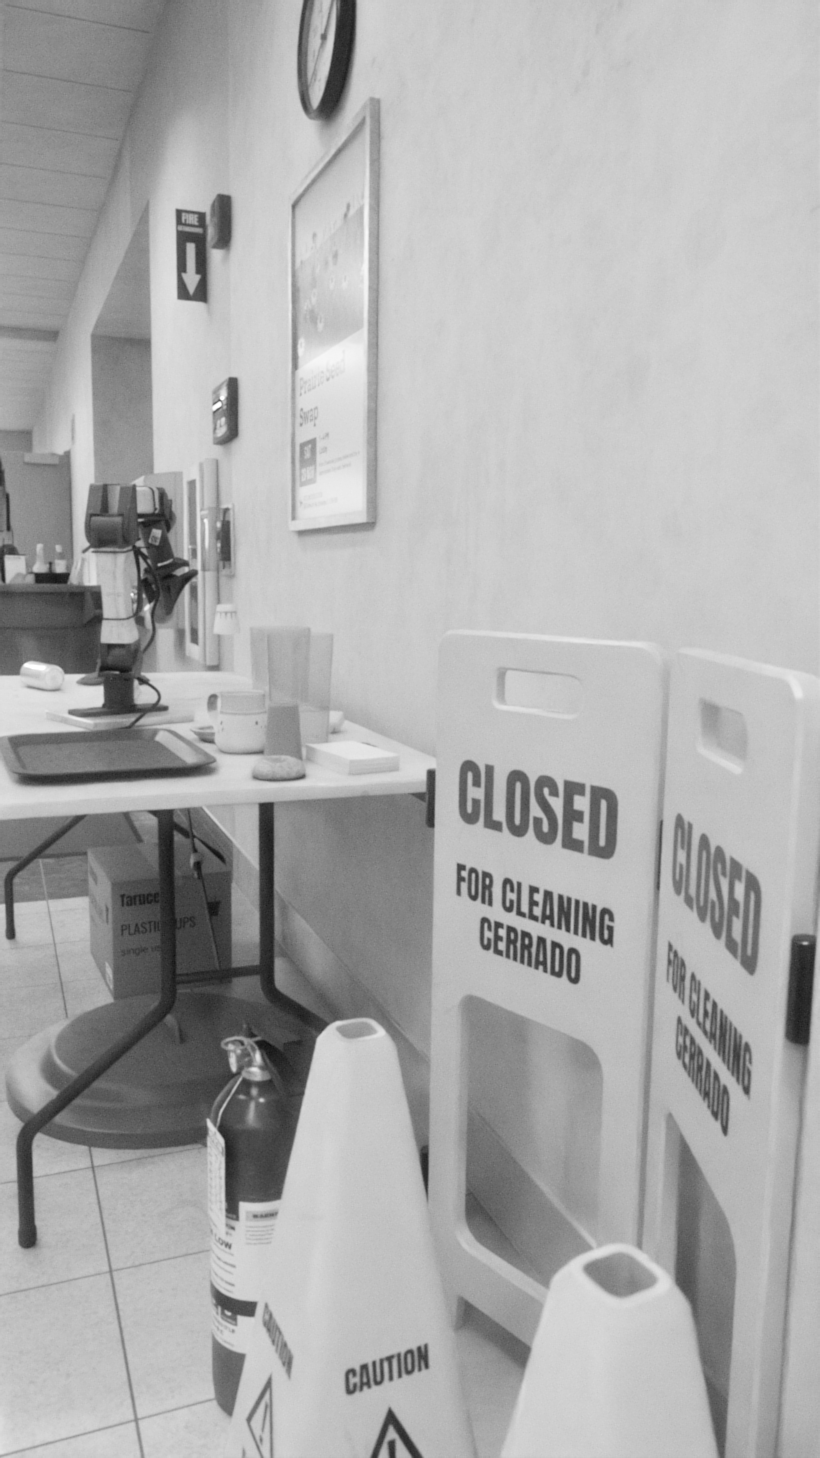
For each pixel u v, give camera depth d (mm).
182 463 4305
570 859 1258
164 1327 1494
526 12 1515
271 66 2805
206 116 3606
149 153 4802
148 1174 1872
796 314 1037
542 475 1522
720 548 1158
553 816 1272
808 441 1028
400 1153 905
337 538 2429
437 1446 913
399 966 2154
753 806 866
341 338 2312
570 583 1461
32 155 5869
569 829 1255
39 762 1709
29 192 6448
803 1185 790
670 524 1241
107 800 1462
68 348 9690
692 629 1210
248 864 3397
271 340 2913
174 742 1859
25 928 3142
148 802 1483
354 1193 887
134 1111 2003
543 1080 1590
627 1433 517
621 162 1307
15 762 1612
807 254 1020
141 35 4535
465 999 1422
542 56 1477
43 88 5049
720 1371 1214
